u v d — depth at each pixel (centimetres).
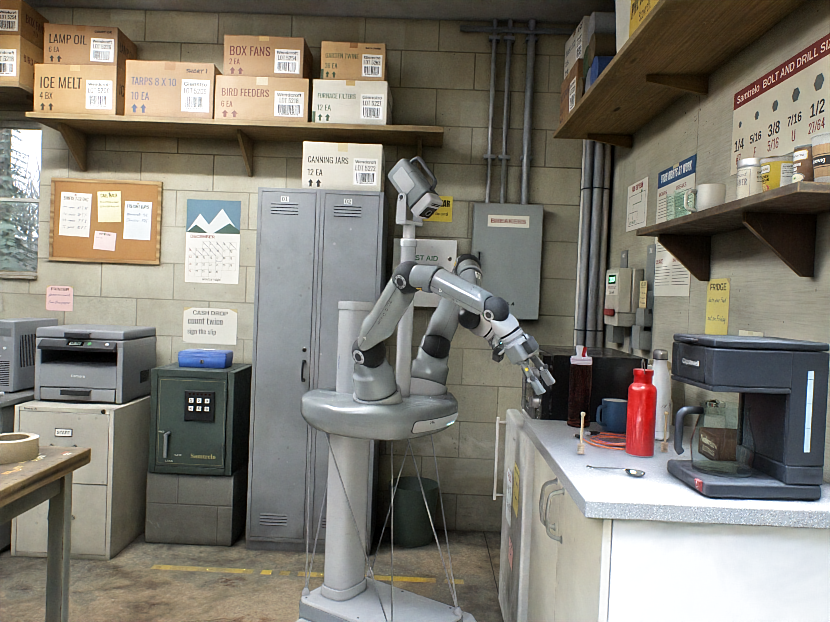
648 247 293.4
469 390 372.8
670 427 219.4
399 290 190.7
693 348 148.4
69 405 320.1
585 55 286.0
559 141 368.8
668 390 197.1
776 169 161.7
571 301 370.6
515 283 360.9
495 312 173.6
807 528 136.7
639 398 175.1
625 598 137.8
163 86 338.9
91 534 315.4
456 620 226.8
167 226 374.2
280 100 338.2
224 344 374.9
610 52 265.1
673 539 137.3
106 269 375.4
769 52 194.6
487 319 175.6
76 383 325.7
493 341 206.3
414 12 360.1
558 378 229.4
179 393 335.9
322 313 331.0
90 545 315.5
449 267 358.4
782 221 167.2
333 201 329.7
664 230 218.7
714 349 139.5
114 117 337.3
